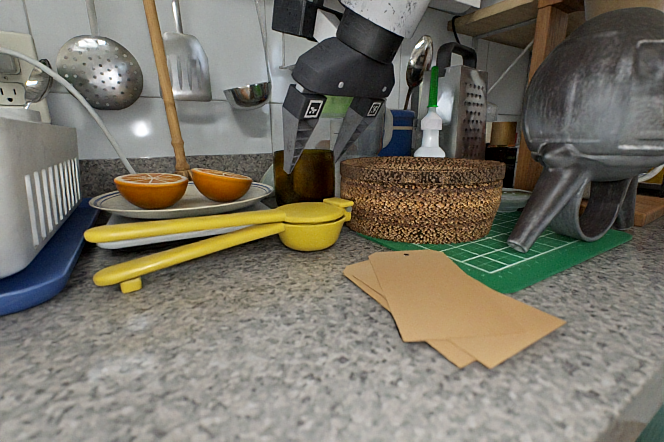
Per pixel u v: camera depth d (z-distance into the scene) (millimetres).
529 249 285
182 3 535
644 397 141
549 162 268
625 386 133
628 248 294
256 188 441
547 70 269
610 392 130
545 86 265
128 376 141
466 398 128
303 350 157
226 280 234
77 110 493
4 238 197
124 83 483
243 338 167
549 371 142
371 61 303
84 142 505
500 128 565
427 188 283
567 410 122
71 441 111
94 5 448
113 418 120
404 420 118
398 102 818
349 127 394
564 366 145
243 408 124
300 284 227
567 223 291
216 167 598
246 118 628
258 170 641
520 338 157
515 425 116
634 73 226
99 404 126
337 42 288
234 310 194
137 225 214
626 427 134
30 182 231
